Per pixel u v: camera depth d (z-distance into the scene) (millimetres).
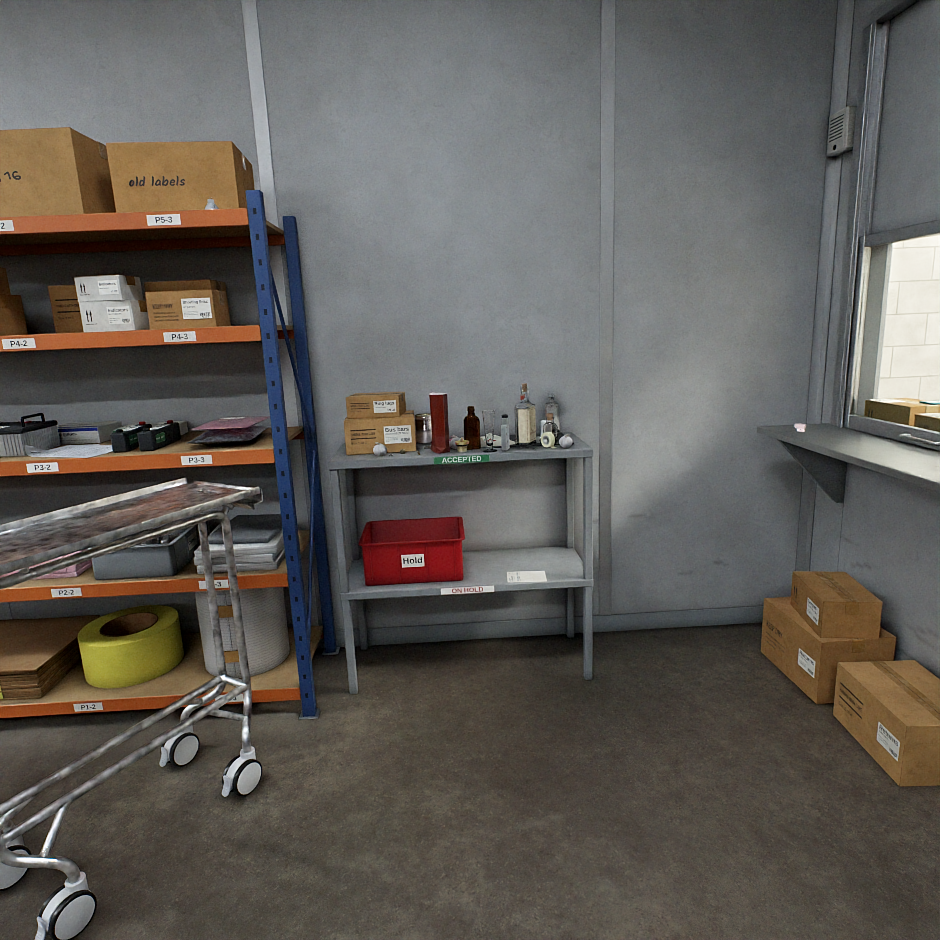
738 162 2458
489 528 2733
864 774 1912
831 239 2518
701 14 2342
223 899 1580
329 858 1689
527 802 1857
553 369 2599
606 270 2521
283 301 2494
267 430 2500
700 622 2864
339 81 2338
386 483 2671
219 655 2079
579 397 2628
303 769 2038
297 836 1768
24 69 2286
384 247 2469
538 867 1634
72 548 1433
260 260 1968
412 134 2387
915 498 2141
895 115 2145
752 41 2369
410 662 2663
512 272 2510
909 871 1576
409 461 2258
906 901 1497
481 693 2417
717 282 2552
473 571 2510
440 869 1640
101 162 2091
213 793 1948
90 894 1518
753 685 2394
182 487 2009
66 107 2318
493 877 1610
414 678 2540
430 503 2698
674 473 2716
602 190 2456
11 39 2264
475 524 2727
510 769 1998
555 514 2733
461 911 1520
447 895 1565
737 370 2632
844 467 2499
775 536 2798
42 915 1466
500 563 2582
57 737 2258
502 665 2609
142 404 2558
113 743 1779
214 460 2101
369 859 1681
